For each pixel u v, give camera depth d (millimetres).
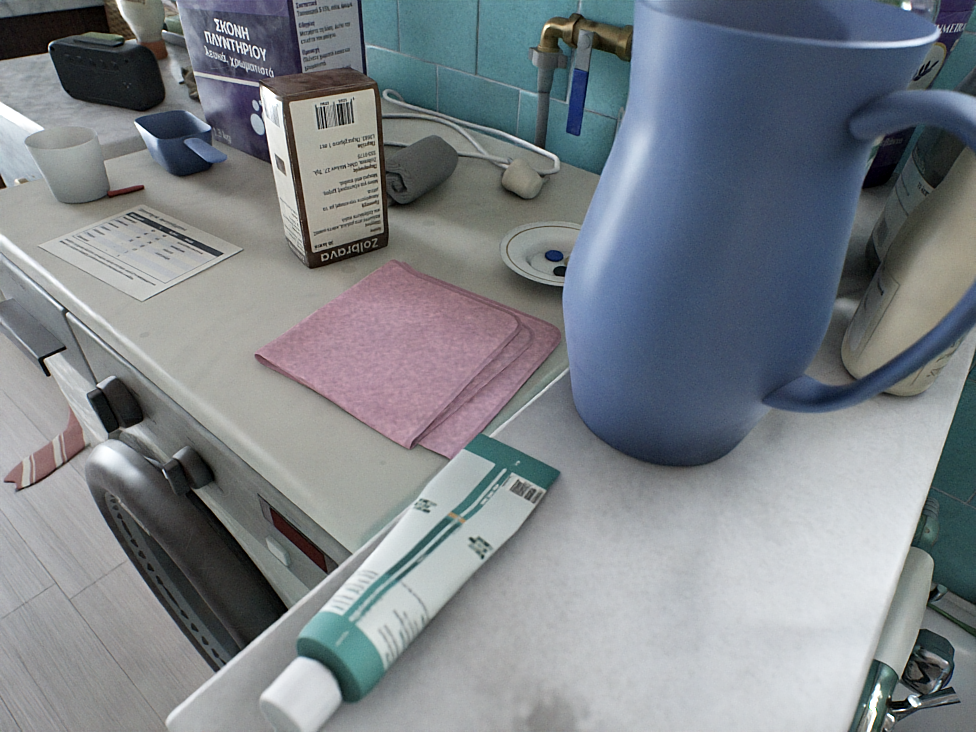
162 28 984
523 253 573
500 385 451
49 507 1344
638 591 253
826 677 231
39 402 1578
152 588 852
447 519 259
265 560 533
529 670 227
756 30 259
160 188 663
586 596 250
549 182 725
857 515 288
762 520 283
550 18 761
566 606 246
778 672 231
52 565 1243
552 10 754
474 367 461
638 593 252
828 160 206
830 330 399
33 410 1556
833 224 223
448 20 856
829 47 178
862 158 216
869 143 212
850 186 219
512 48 814
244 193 664
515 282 560
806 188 210
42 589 1204
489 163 758
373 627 207
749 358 242
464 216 650
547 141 849
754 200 212
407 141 797
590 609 246
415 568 231
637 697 222
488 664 228
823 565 267
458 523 259
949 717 748
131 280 529
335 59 648
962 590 780
